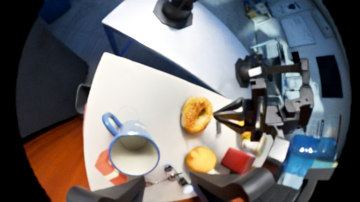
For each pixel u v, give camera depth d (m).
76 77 0.468
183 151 0.255
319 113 0.639
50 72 0.186
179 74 1.147
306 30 0.789
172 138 0.240
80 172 0.179
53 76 0.217
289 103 0.116
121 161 0.125
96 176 0.141
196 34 0.437
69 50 0.309
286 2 1.061
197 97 0.241
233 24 1.726
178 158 0.248
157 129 0.224
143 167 0.134
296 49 1.190
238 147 0.380
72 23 0.484
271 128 0.124
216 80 0.489
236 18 1.830
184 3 0.285
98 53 0.734
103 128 0.167
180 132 0.250
